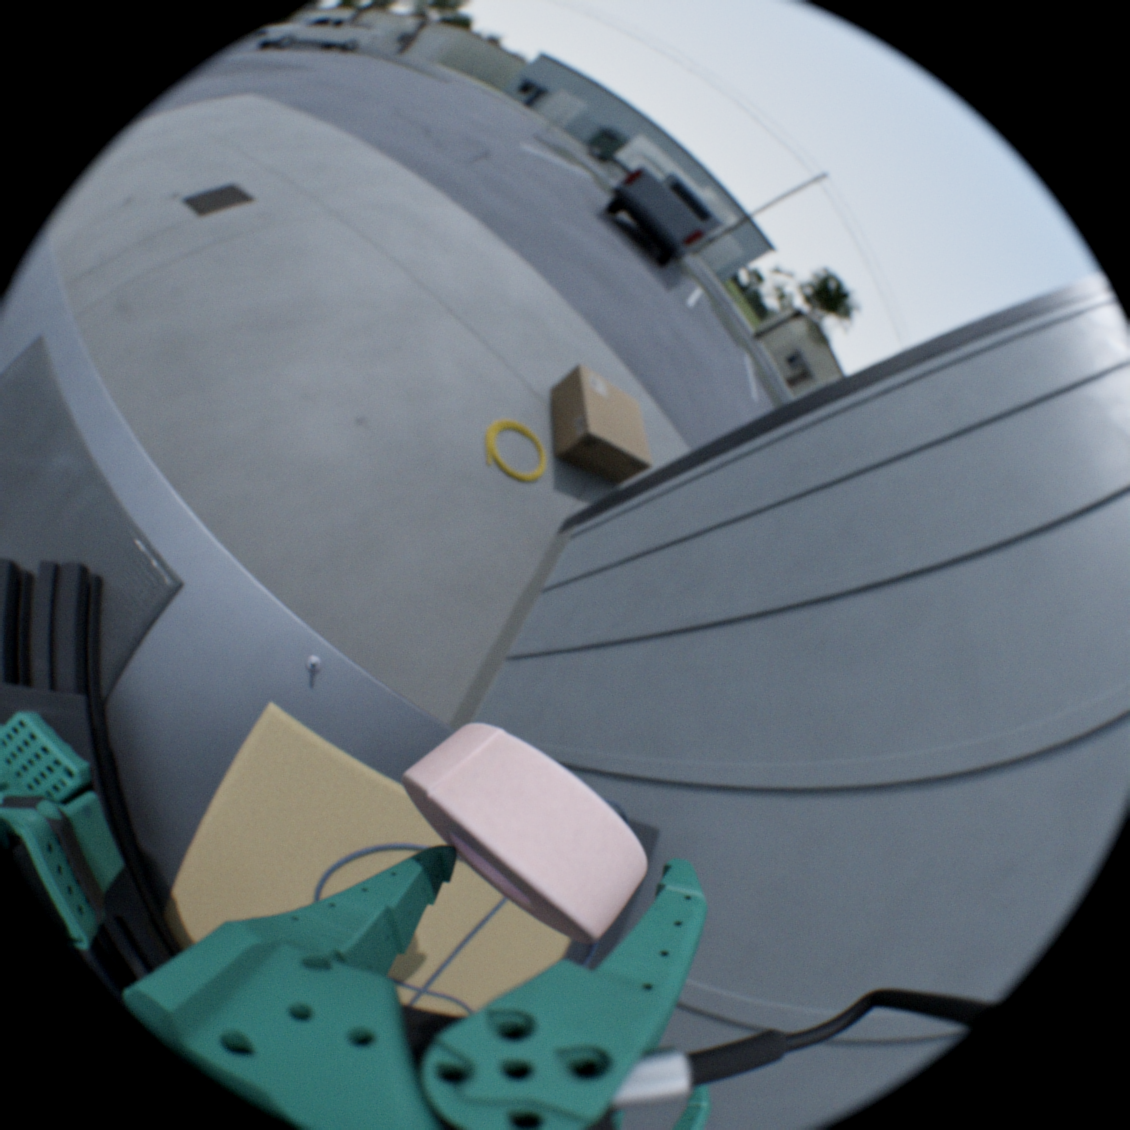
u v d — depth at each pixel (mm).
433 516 1290
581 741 671
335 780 195
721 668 559
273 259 962
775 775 364
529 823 61
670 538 943
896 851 190
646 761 527
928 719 255
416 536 1225
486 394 1630
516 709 915
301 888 146
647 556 981
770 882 270
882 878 181
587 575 1167
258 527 866
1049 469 191
